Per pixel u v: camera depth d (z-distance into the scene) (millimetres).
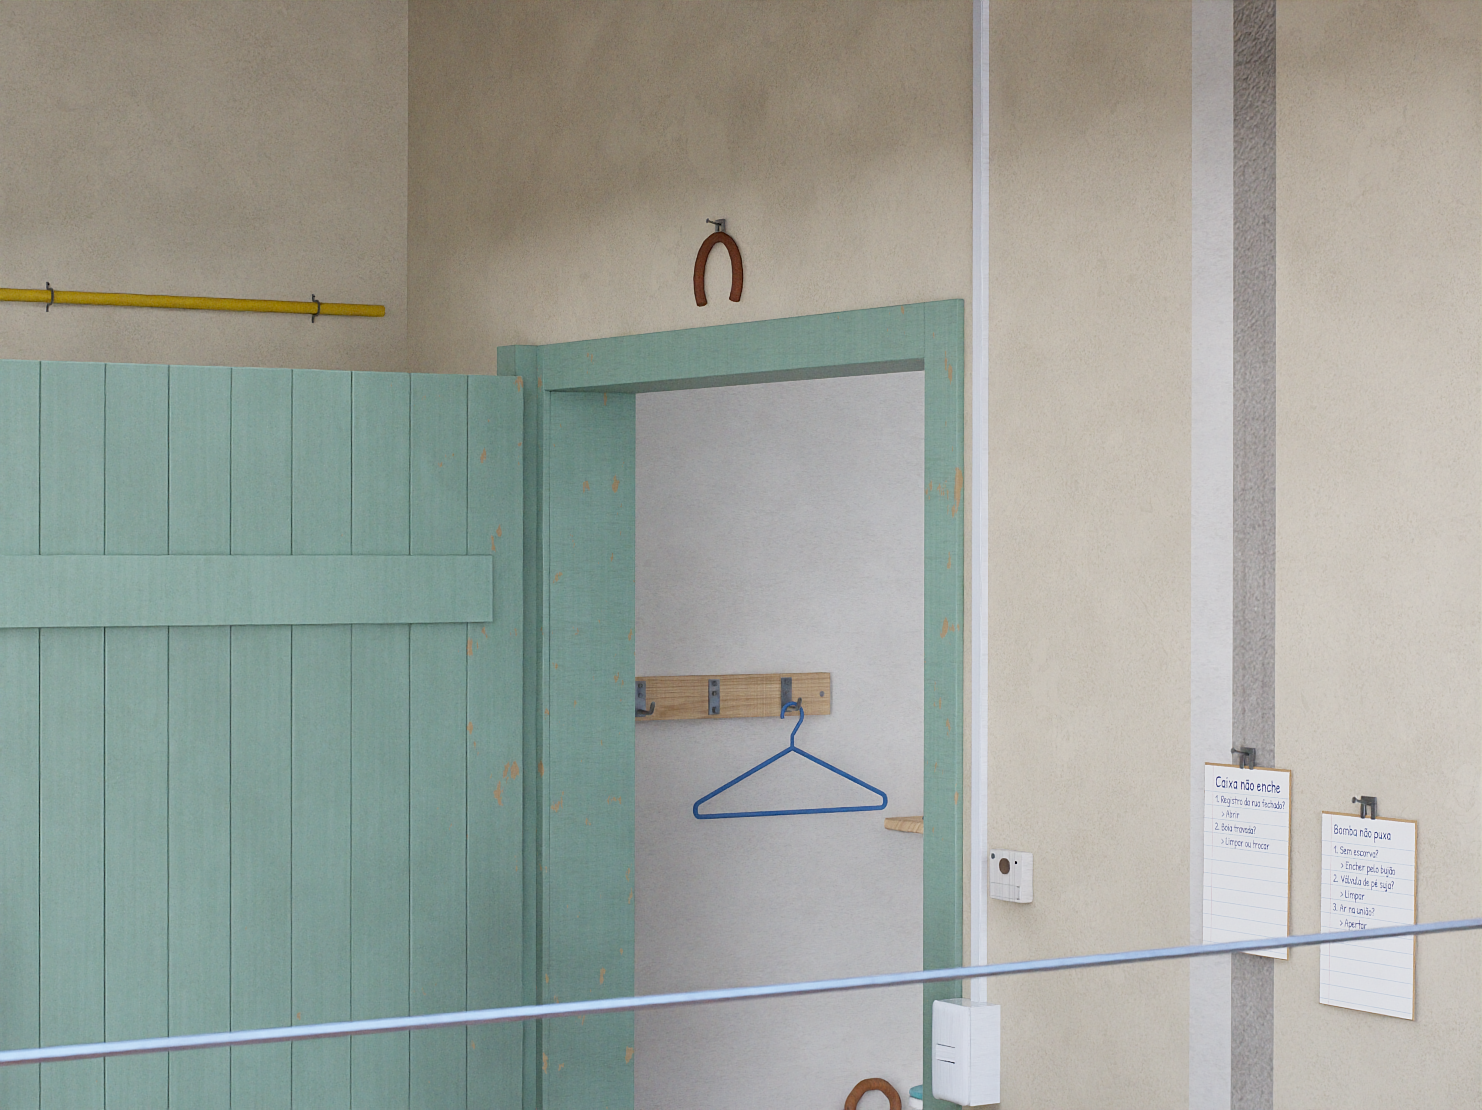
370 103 5142
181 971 4424
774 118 4216
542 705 4751
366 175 5139
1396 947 3194
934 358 3879
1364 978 3233
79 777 4343
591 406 4792
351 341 5126
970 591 3835
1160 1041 3525
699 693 5457
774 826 5564
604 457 4805
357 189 5130
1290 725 3342
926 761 3893
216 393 4449
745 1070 5533
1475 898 3109
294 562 4497
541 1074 4753
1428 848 3165
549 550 4755
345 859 4558
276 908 4501
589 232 4651
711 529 5492
